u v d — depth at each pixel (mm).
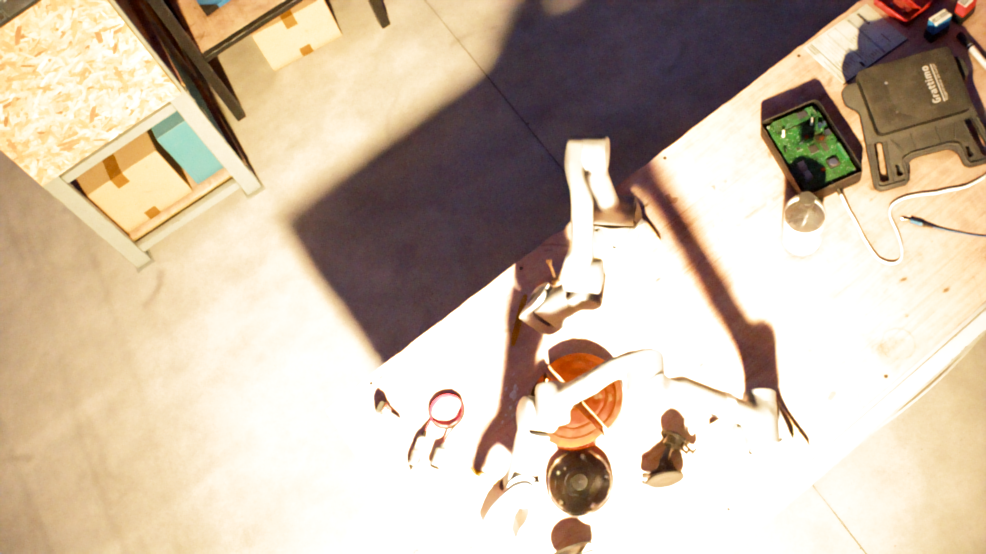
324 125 3605
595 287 1816
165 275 3471
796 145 2214
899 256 2097
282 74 3752
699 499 1971
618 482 2019
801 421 1995
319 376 3181
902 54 2304
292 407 3154
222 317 3349
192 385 3262
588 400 2064
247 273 3403
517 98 3481
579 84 3454
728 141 2299
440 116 3515
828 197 2189
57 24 2569
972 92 2225
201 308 3381
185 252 3495
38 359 3435
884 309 2056
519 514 1936
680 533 1951
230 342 3301
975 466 2658
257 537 2994
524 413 1861
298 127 3626
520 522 1907
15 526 3175
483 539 2025
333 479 3024
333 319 3258
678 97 3350
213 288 3406
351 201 3439
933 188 2146
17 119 2722
